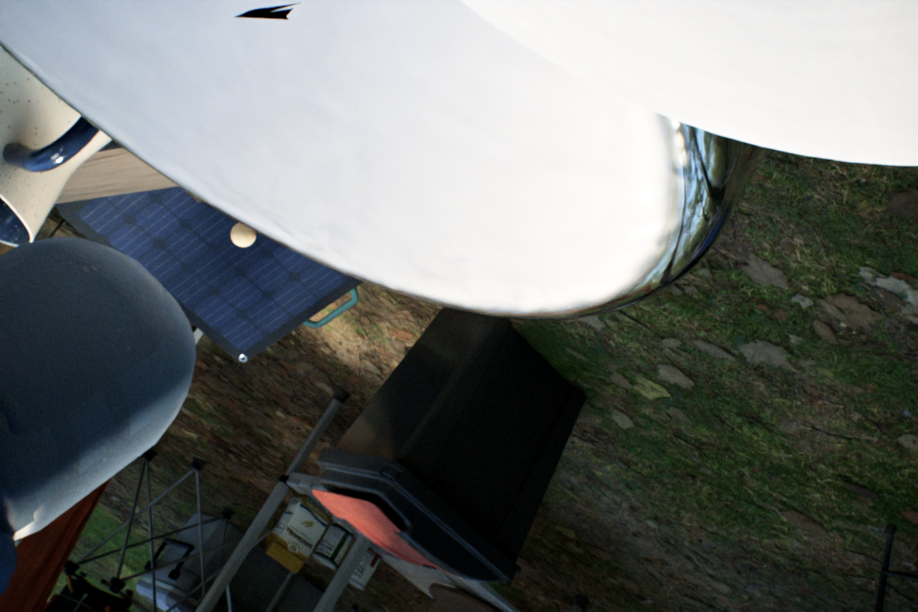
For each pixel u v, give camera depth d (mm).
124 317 114
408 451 2791
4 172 670
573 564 4294
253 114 393
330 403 4018
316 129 380
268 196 438
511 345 2990
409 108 344
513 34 196
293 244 461
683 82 185
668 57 182
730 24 171
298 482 3851
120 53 405
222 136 417
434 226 393
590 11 183
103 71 422
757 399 2680
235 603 6734
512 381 2989
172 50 385
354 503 2817
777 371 2542
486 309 424
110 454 115
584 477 3566
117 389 113
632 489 3464
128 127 449
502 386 2971
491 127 331
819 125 178
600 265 362
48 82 452
